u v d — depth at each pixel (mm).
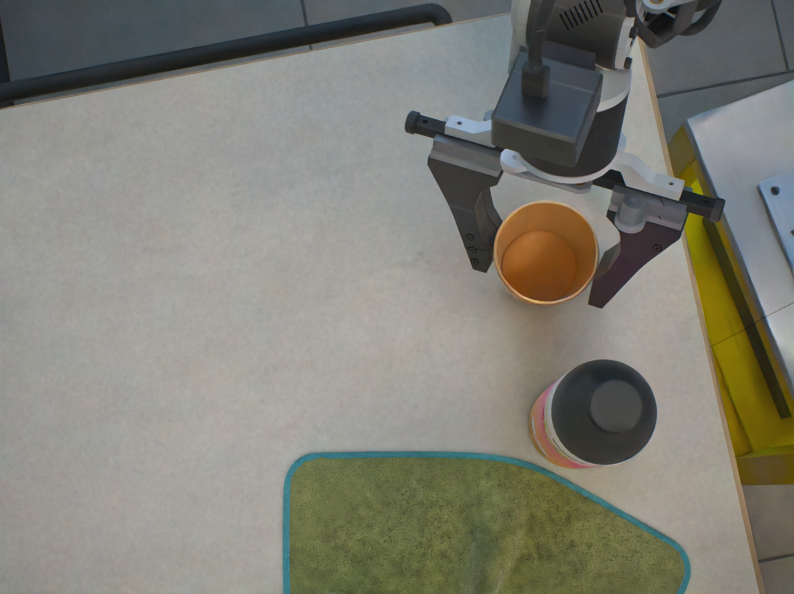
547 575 857
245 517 866
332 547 861
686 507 863
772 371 1575
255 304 883
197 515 867
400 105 898
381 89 900
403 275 884
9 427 876
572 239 866
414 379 876
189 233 890
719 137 1329
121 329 882
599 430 675
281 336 880
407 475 866
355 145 895
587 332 878
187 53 1001
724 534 861
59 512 868
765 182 1313
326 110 899
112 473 871
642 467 867
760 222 1318
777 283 1310
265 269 886
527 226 869
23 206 894
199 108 900
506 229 839
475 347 878
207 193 893
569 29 671
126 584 862
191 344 881
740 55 1825
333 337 880
